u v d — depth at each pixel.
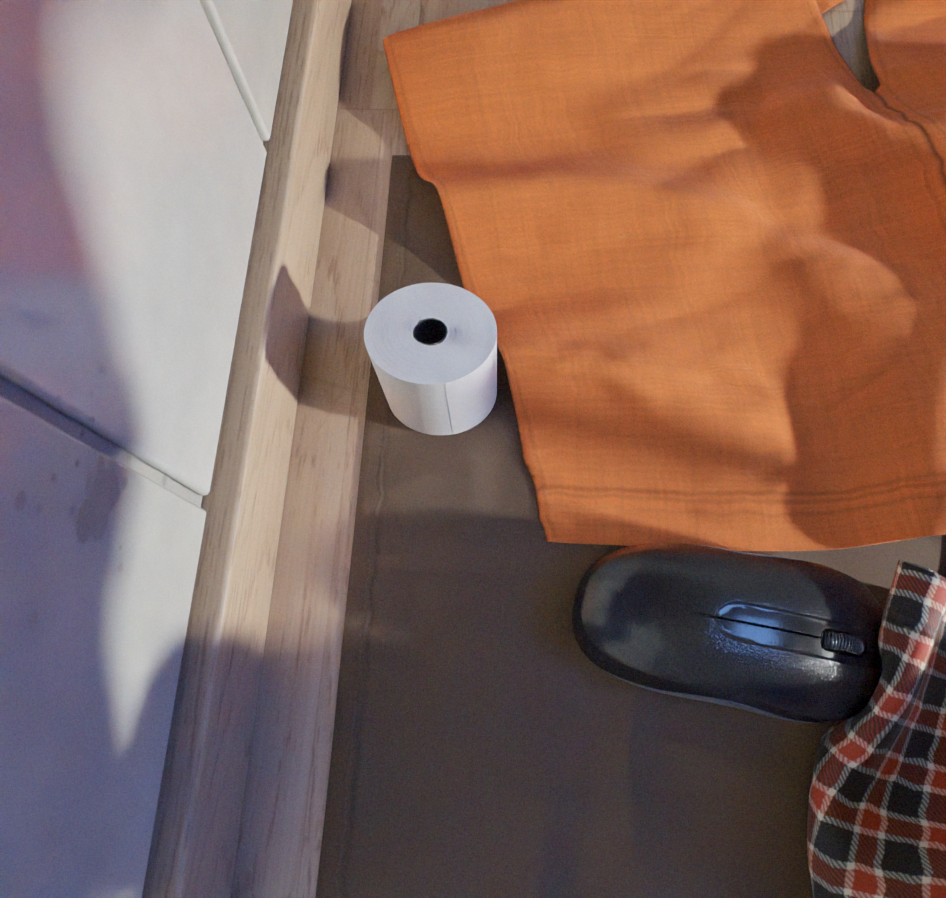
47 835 0.163
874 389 0.298
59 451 0.162
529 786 0.265
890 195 0.325
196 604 0.239
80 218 0.167
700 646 0.245
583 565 0.290
